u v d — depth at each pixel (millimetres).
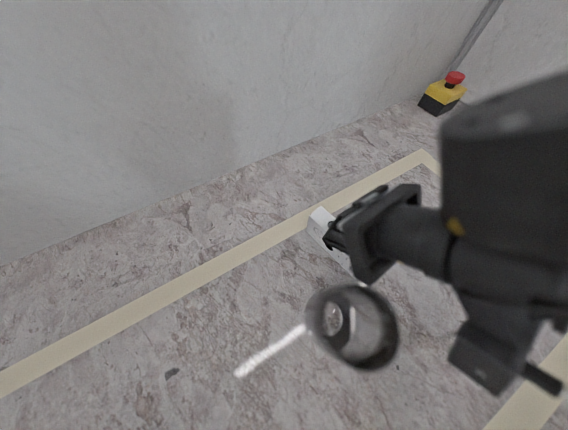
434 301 273
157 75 220
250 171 398
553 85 70
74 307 273
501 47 417
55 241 318
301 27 256
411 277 290
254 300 276
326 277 291
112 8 169
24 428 212
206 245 318
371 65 368
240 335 255
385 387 228
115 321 263
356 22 289
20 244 292
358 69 359
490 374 127
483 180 74
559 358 240
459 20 393
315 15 254
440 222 125
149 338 254
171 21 193
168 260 306
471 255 108
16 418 216
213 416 216
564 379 230
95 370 237
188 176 352
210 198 365
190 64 227
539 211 68
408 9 316
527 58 394
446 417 215
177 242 321
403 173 393
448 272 130
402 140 442
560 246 70
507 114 69
